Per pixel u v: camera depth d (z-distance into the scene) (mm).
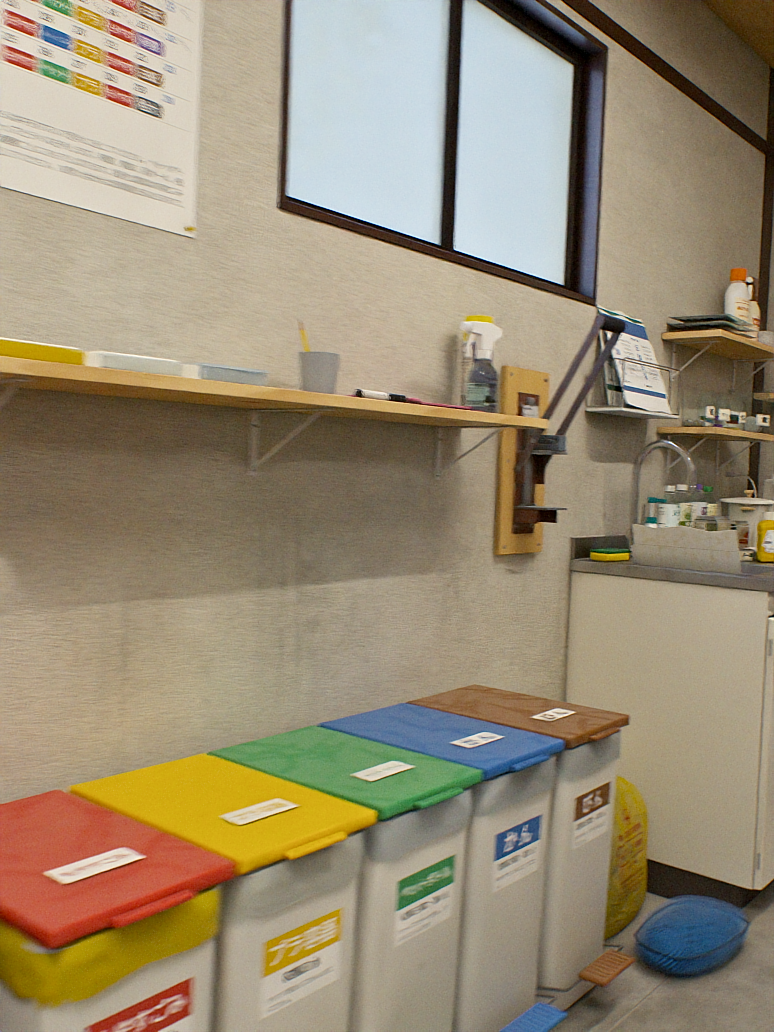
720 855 2462
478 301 2316
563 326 2619
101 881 1172
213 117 1690
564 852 1924
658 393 2880
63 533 1517
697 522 2944
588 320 2719
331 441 1962
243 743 1767
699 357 3305
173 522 1676
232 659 1796
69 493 1521
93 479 1552
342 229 1950
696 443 3327
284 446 1864
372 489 2065
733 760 2438
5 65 1400
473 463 2340
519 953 1821
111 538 1583
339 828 1390
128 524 1607
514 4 2441
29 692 1489
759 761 2400
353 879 1436
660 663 2556
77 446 1526
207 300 1703
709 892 2485
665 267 3067
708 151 3263
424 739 1837
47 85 1451
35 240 1453
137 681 1638
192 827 1355
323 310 1923
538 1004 1826
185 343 1673
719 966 2211
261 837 1328
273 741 1787
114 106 1539
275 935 1323
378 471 2077
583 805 1967
